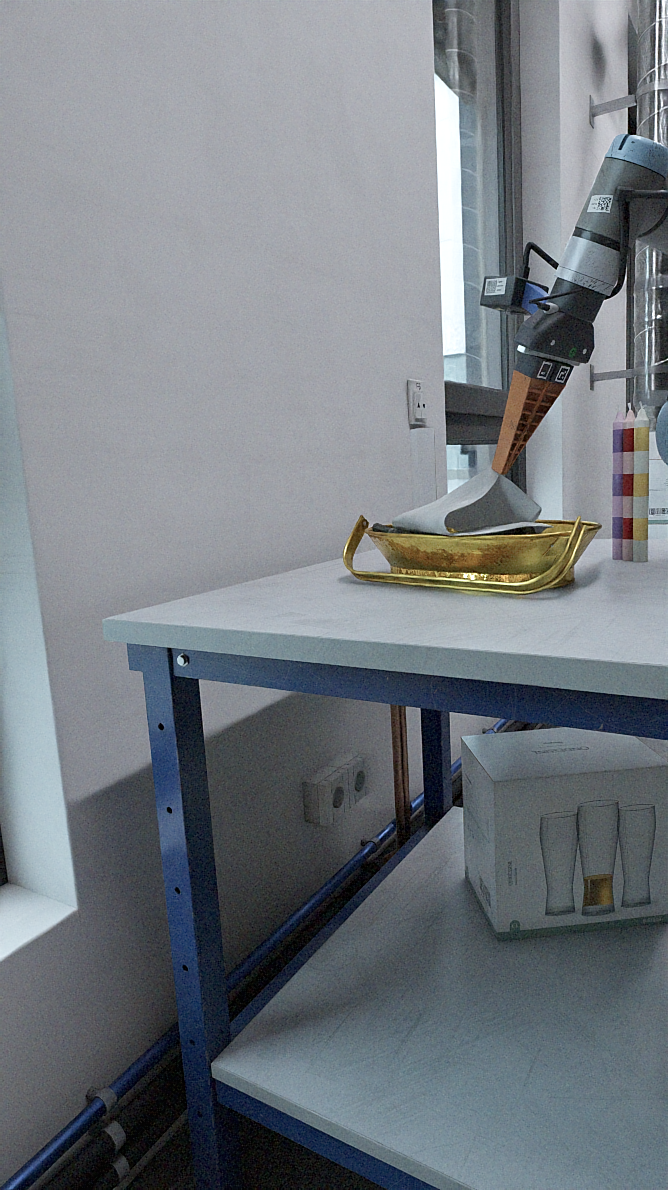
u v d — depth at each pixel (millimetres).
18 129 803
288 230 1229
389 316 1541
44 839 923
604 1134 769
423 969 1035
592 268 761
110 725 944
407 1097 827
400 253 1572
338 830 1441
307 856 1350
